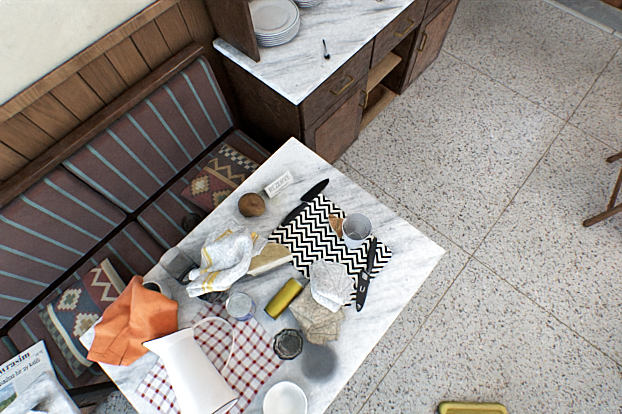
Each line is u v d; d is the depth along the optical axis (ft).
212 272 3.330
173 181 5.466
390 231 3.842
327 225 3.863
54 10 2.968
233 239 3.389
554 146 7.111
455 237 6.373
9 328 4.618
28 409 3.194
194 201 4.885
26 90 3.153
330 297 3.326
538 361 5.533
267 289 3.611
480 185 6.781
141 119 4.105
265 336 3.423
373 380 5.464
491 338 5.681
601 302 5.878
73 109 3.649
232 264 3.360
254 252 3.431
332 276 3.503
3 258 3.770
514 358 5.557
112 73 3.739
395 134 7.269
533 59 8.049
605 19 8.381
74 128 3.791
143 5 3.539
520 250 6.258
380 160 7.029
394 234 3.828
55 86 3.324
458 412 5.057
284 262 3.670
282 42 4.340
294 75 4.208
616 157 6.726
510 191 6.722
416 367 5.529
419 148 7.129
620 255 6.194
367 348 3.374
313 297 3.351
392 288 3.598
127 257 4.754
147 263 4.718
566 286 5.993
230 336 3.430
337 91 4.774
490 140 7.185
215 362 3.338
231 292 3.603
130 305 3.548
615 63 7.978
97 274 4.406
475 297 5.945
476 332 5.722
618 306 5.847
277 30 4.234
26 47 2.977
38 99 3.316
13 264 3.905
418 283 3.614
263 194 4.039
